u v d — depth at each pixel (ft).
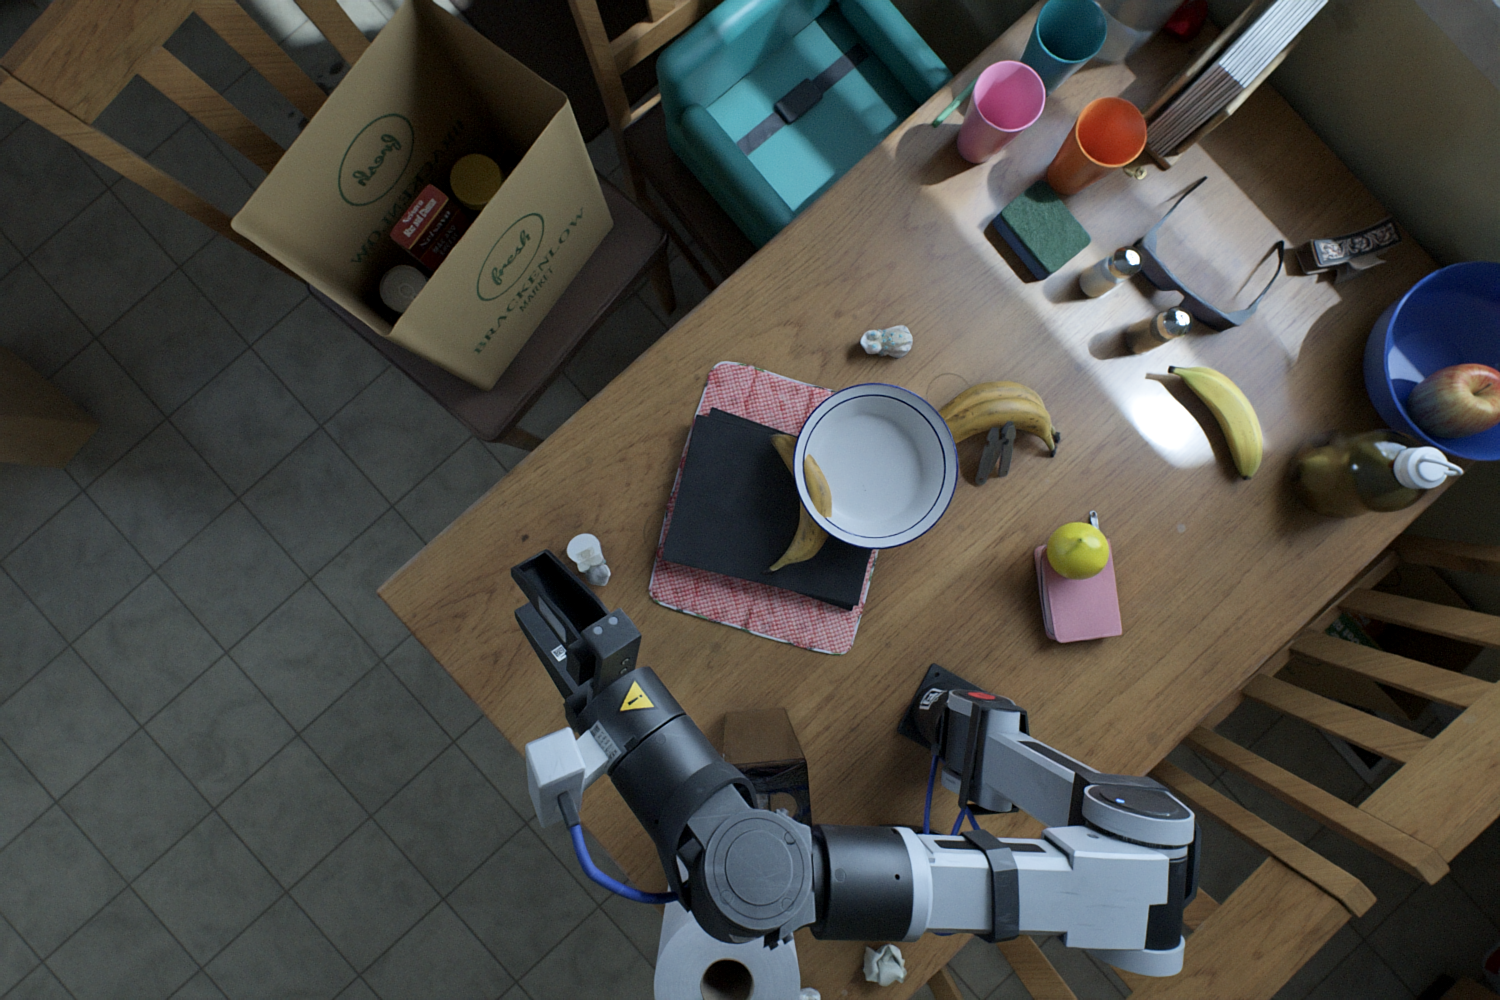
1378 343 2.805
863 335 2.983
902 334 2.895
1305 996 5.329
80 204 5.435
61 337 5.396
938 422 2.755
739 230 3.938
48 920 5.240
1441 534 4.164
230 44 2.902
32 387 5.160
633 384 2.964
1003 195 3.012
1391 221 2.928
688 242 5.481
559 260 3.607
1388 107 2.834
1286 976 2.371
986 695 2.540
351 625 5.344
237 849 5.275
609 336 5.447
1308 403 2.995
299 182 2.870
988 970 5.308
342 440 5.394
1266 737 5.396
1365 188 3.035
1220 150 3.031
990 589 2.951
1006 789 2.226
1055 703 2.937
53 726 5.291
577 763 1.321
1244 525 2.973
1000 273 3.000
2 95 2.434
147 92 5.472
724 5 3.200
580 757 1.329
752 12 3.211
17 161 5.441
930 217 3.005
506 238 3.013
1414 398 2.875
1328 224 3.025
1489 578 4.114
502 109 3.410
